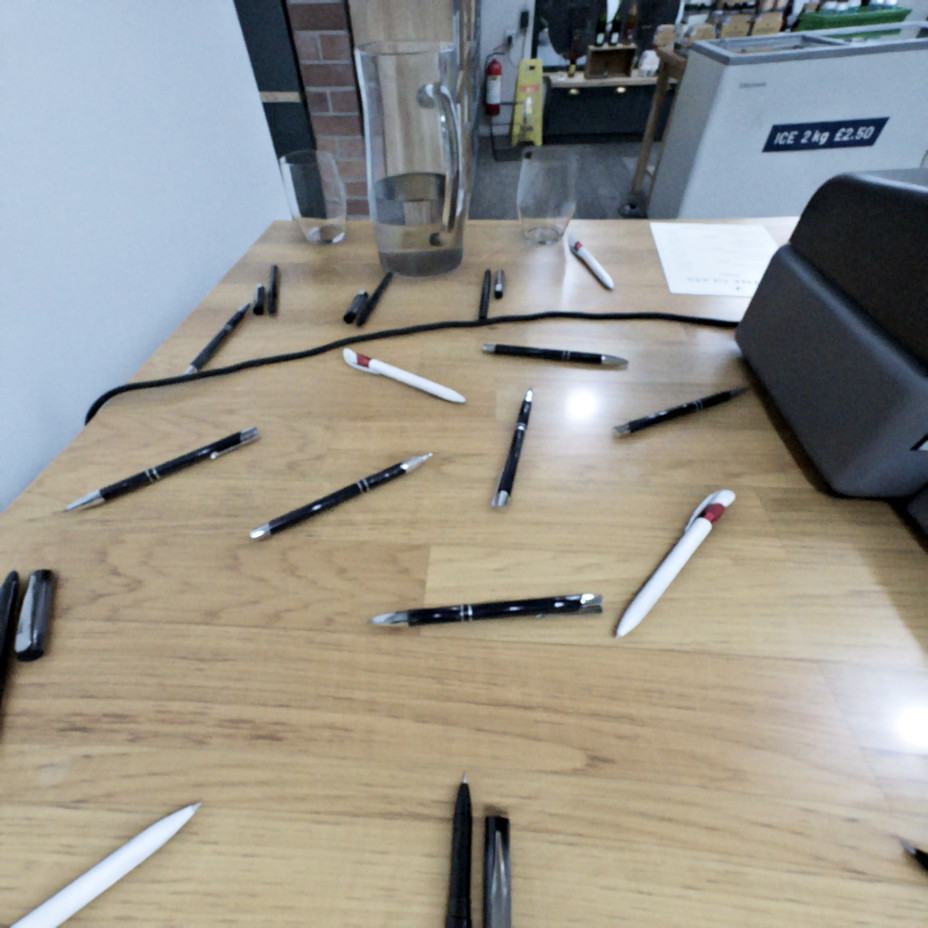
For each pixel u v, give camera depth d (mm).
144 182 642
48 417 500
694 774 215
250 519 321
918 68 2140
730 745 223
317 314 513
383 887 192
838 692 238
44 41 509
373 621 261
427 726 230
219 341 467
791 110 2249
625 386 412
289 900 190
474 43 3394
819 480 333
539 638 259
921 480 292
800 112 2253
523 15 4216
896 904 189
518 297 529
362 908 188
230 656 256
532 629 263
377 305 523
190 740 229
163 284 677
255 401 410
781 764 218
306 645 259
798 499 322
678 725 228
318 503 317
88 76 560
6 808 215
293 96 1818
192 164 748
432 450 363
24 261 477
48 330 500
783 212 2552
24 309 476
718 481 334
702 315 493
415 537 307
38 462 490
